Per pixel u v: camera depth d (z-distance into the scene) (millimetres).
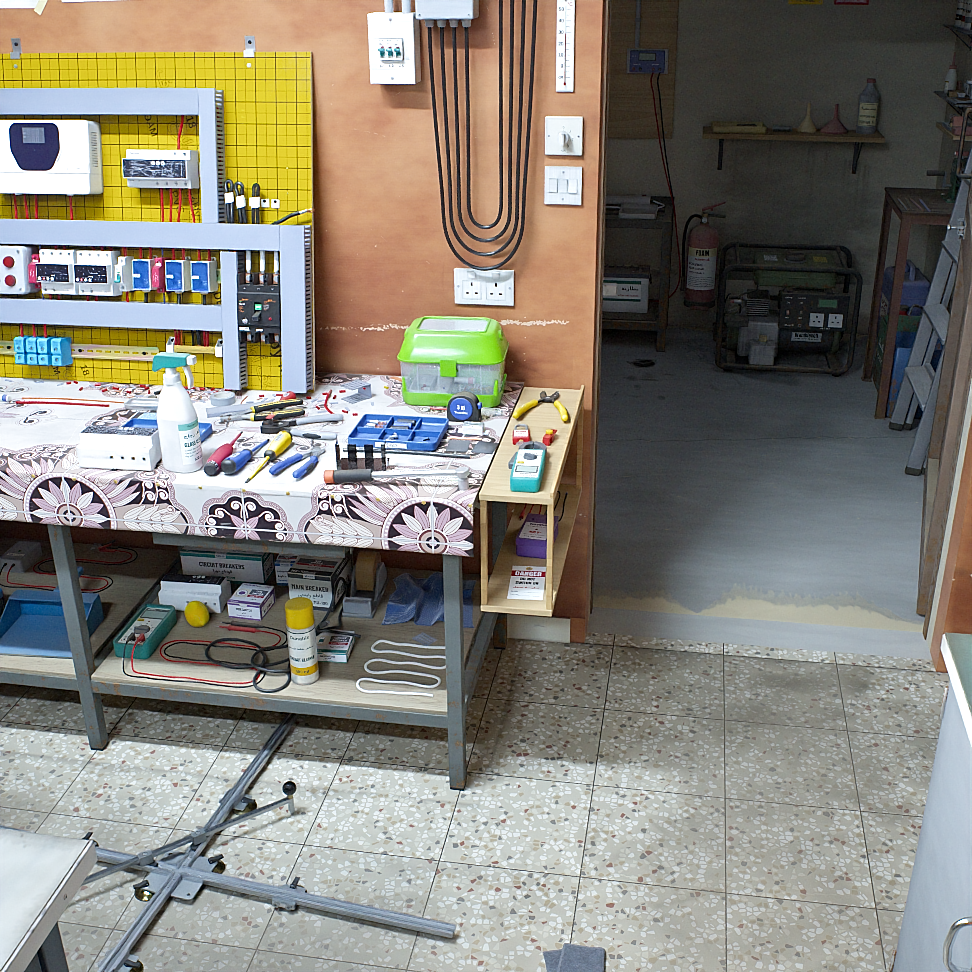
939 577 3142
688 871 2450
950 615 3031
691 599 3465
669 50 5348
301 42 2703
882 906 2351
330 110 2758
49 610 2980
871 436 4584
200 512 2445
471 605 3023
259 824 2594
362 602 2952
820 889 2397
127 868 2470
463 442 2596
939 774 1779
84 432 2484
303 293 2773
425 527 2369
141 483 2439
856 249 5595
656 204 5606
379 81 2650
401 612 2992
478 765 2776
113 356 2957
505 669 3142
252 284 2789
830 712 2950
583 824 2586
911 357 4502
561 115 2674
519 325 2902
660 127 5498
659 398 4981
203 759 2803
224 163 2788
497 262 2844
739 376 5223
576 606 3210
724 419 4758
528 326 2899
